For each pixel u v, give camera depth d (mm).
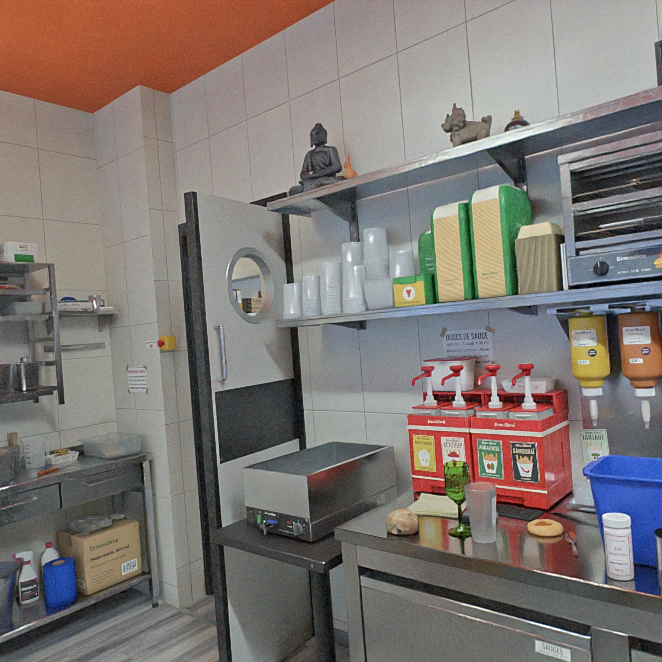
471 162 2053
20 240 3214
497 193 1846
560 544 1522
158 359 3250
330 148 2449
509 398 2106
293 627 2700
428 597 1606
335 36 2574
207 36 2784
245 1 2520
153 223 3258
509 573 1421
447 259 1971
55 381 3315
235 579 2402
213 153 3161
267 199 2888
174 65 3048
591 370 1756
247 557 2471
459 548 1547
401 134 2376
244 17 2645
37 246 3282
